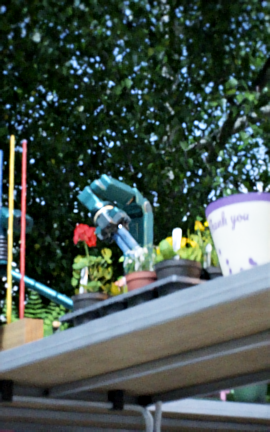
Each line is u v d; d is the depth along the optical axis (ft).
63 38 27.777
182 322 6.065
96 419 10.230
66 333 6.380
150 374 7.933
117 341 6.589
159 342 6.658
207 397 10.177
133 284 6.083
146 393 8.957
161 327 6.191
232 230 5.384
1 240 8.679
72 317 6.667
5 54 20.921
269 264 4.897
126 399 9.061
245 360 7.425
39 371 7.674
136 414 10.442
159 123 19.412
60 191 18.912
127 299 6.124
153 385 8.503
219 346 6.734
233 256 5.377
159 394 9.039
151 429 8.824
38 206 19.154
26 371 7.662
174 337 6.507
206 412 9.771
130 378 7.624
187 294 5.402
